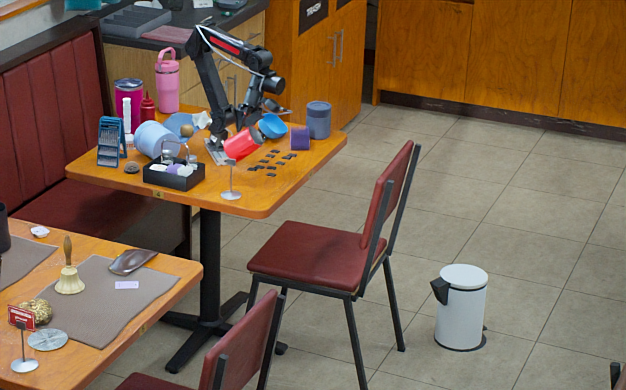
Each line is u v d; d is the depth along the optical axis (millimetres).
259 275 4162
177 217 5035
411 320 4731
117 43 5024
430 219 5551
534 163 6141
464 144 6371
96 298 3360
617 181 5938
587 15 6179
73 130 4893
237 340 3047
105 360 3086
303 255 4236
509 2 6335
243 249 5278
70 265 3380
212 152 4255
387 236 5393
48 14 4819
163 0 5535
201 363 4450
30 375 3014
